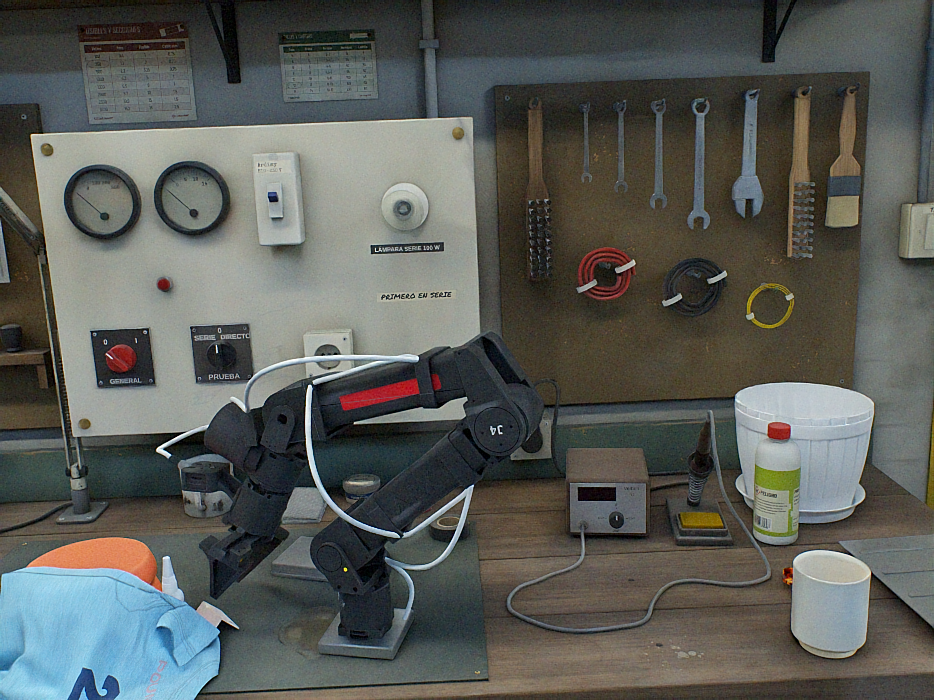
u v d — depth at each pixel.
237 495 1.075
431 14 1.405
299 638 1.086
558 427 1.560
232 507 1.079
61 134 1.311
